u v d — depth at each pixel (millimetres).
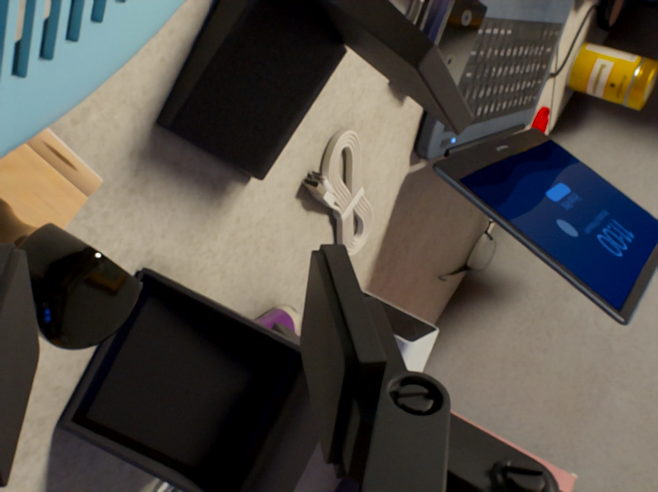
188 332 357
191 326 357
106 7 98
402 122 558
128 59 110
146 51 298
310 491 760
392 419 108
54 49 94
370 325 123
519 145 756
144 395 355
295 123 394
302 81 376
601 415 840
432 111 346
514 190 638
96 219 314
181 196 359
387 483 97
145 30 109
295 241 486
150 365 356
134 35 107
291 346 349
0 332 116
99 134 295
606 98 966
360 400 118
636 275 622
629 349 871
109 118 296
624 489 794
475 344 920
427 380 117
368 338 120
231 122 348
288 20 339
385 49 293
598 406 845
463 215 820
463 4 490
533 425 852
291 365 364
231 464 359
